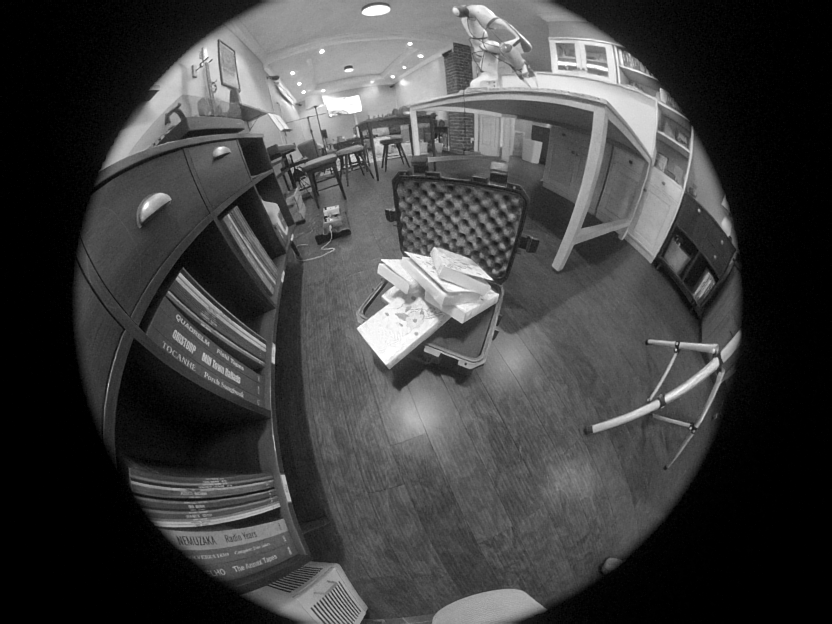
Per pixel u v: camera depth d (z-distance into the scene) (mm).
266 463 258
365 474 410
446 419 499
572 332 609
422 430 486
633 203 733
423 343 517
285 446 454
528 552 165
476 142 3041
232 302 456
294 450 448
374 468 421
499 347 623
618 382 432
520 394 510
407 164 2591
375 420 514
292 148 1378
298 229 1421
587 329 603
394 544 260
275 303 558
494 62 478
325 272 981
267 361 423
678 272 525
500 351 613
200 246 304
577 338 589
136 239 77
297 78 1819
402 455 443
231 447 266
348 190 1935
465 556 210
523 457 386
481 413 495
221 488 114
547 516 237
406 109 1583
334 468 419
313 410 538
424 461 427
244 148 548
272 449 281
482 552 210
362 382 596
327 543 246
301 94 2895
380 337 487
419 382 581
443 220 581
